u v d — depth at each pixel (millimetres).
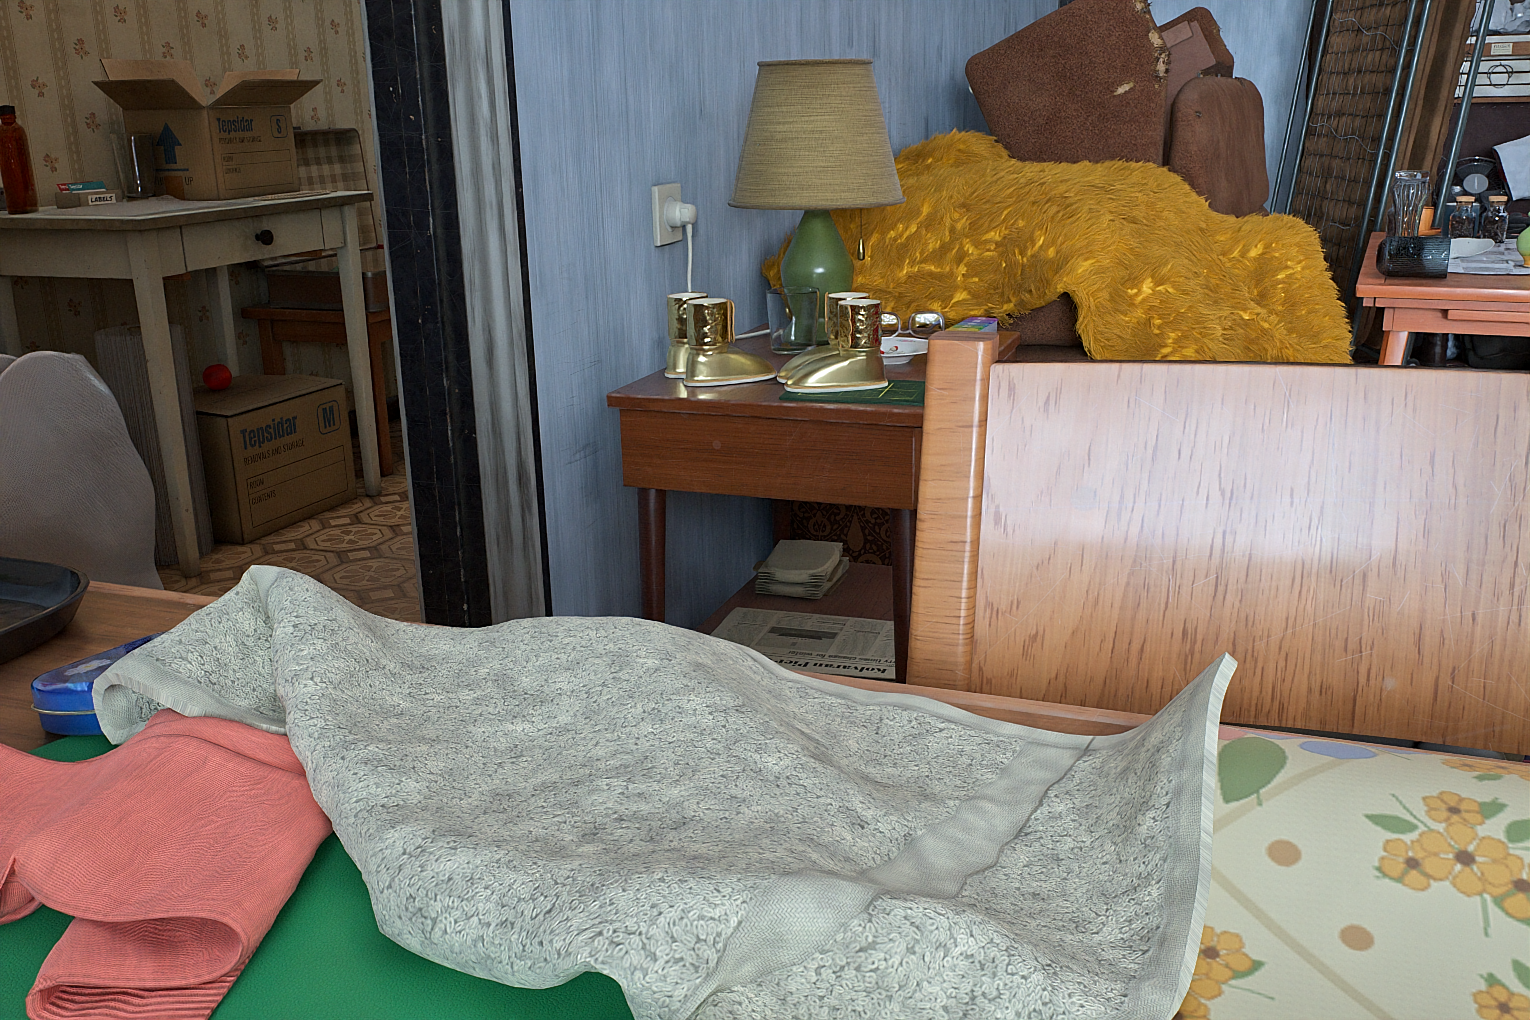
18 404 2438
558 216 1709
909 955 275
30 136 3002
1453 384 511
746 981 270
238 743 382
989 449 548
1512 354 4564
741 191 1985
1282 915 310
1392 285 3039
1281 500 531
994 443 547
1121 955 298
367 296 3477
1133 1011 275
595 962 261
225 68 3529
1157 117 3096
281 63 3722
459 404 1712
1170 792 334
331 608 421
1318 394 525
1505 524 507
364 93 4062
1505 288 2956
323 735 366
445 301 1679
